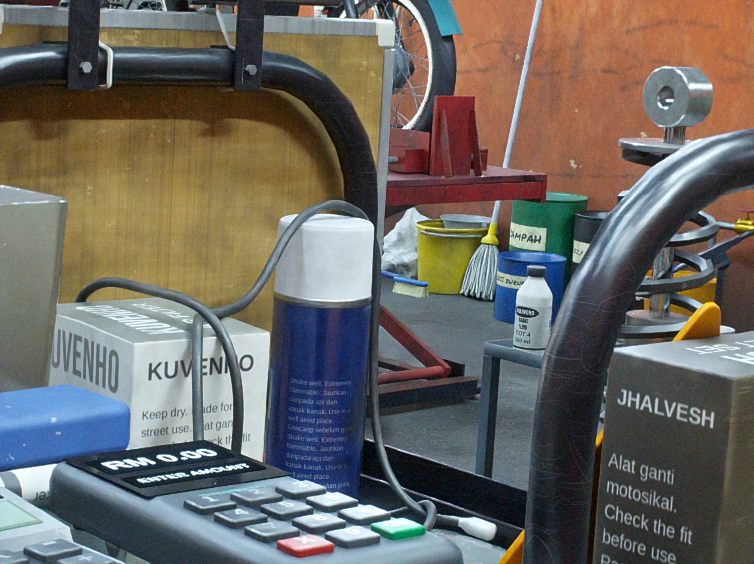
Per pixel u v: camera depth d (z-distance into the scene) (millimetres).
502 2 7616
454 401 5575
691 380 826
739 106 6796
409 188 5043
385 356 6181
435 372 5596
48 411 798
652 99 1051
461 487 1305
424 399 5402
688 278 1043
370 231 1213
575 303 703
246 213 1295
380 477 1366
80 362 1060
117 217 1222
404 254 7749
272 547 644
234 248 1293
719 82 6854
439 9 5174
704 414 822
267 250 1313
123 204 1223
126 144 1217
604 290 701
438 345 6424
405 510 1265
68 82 1138
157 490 704
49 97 1172
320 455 1216
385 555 646
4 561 644
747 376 817
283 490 709
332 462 1220
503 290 6943
